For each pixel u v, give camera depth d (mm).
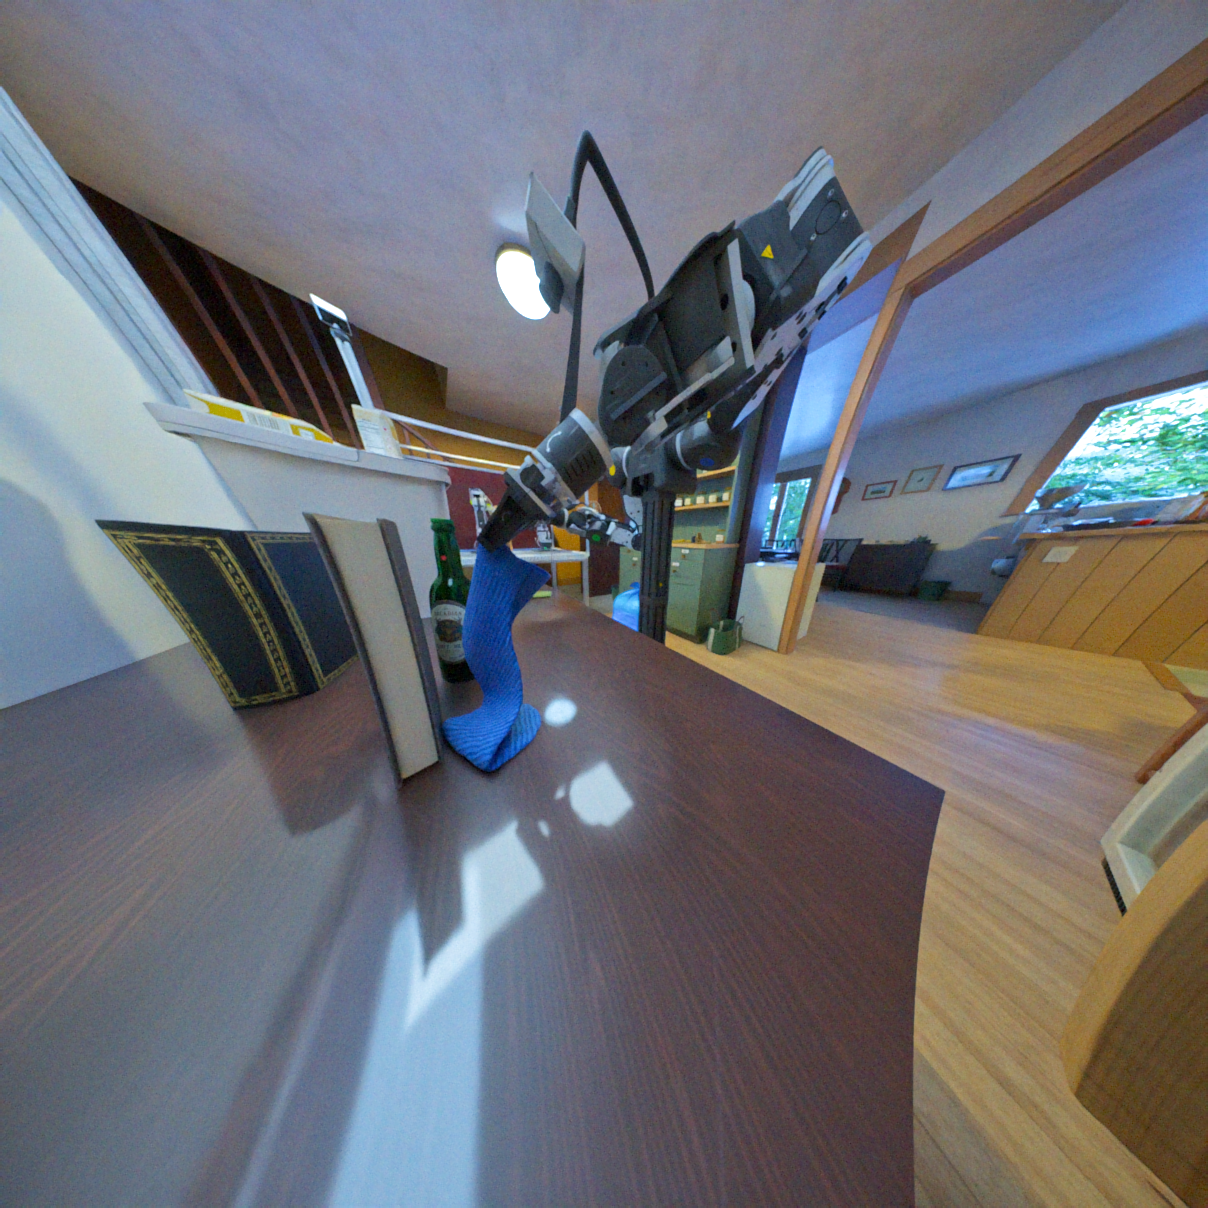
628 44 1072
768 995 133
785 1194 109
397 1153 113
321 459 460
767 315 232
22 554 390
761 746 253
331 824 197
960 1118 576
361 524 167
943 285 1925
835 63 1142
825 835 188
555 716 288
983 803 1052
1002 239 1362
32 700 366
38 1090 139
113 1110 131
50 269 558
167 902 176
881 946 150
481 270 1639
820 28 1091
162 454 565
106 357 560
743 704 313
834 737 270
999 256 1843
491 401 2959
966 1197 537
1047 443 3379
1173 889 500
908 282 1452
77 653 400
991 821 999
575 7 1036
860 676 1802
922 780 235
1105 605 2284
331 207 1527
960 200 1384
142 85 1381
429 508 561
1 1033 153
